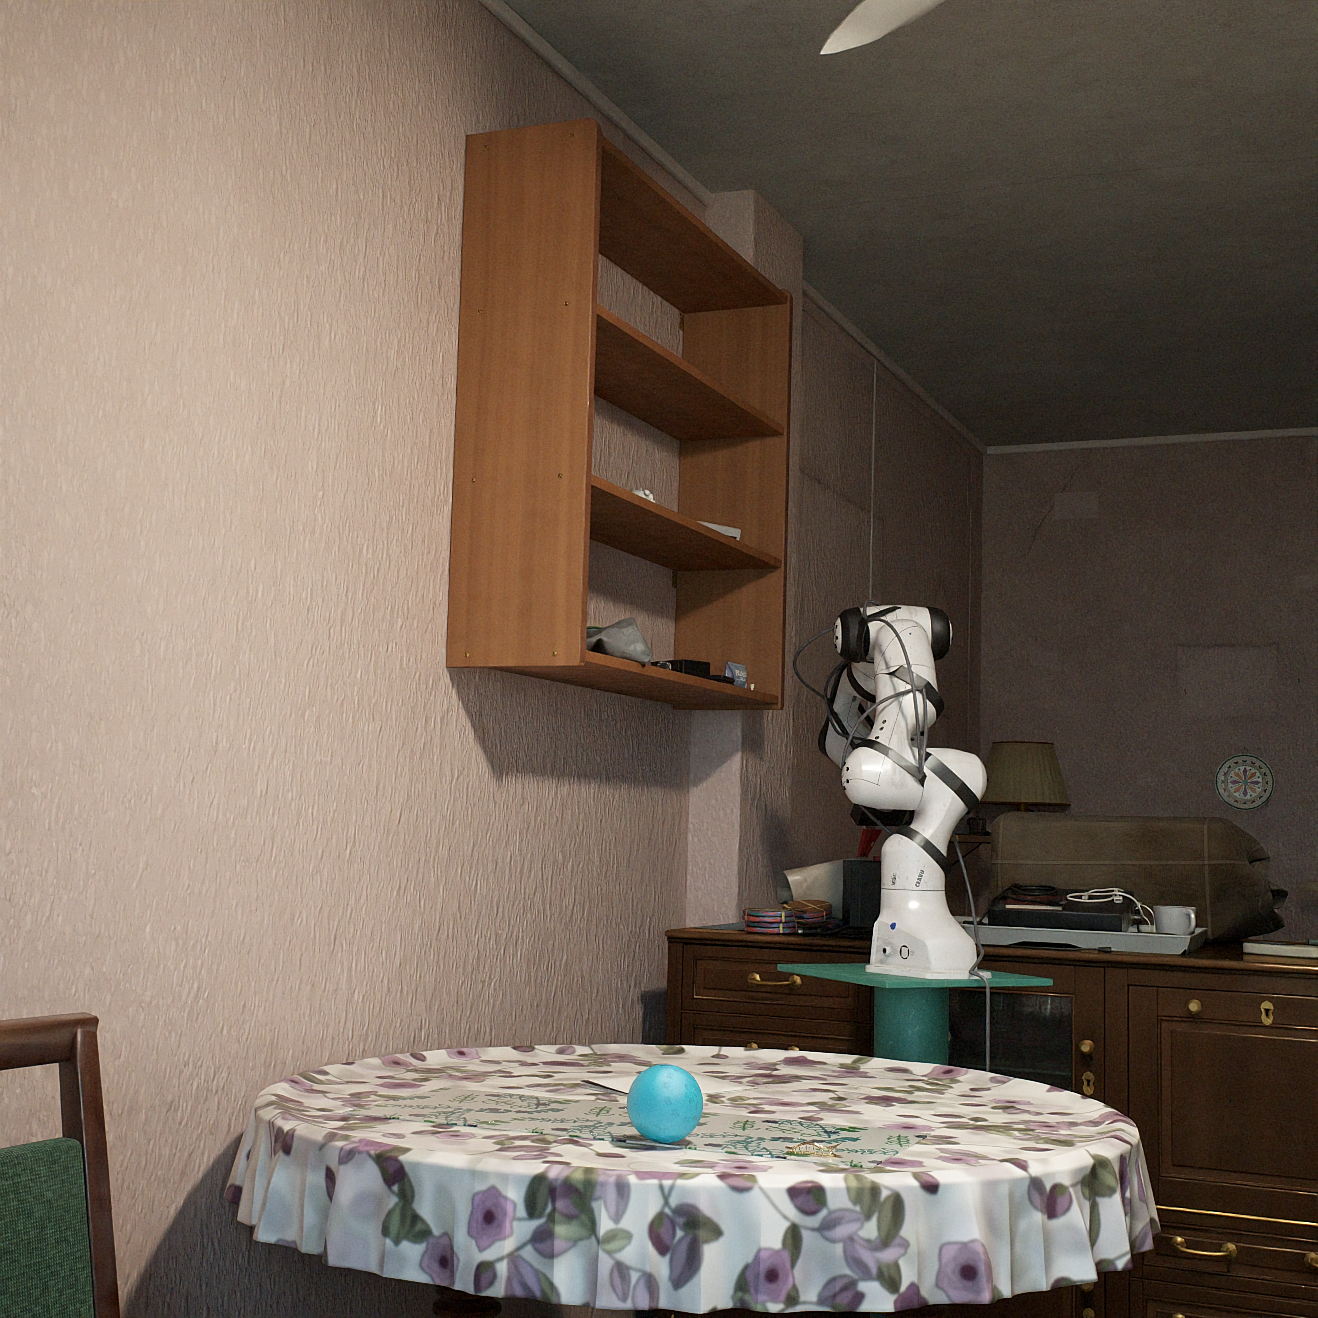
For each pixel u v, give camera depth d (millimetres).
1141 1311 3207
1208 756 6413
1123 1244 2093
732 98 3662
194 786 2444
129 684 2324
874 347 5431
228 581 2518
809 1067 2864
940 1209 1927
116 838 2299
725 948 3578
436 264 3060
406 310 2968
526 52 3380
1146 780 6488
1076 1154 2083
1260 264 4620
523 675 3335
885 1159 2062
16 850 2138
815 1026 3490
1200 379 5767
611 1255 1857
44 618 2184
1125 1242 2094
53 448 2203
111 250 2305
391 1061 2746
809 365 4917
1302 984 3157
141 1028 2340
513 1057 2878
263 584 2593
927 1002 3058
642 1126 2094
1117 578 6601
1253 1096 3171
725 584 3970
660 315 3958
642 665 3219
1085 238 4452
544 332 3057
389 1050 2892
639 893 3814
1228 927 3718
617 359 3357
